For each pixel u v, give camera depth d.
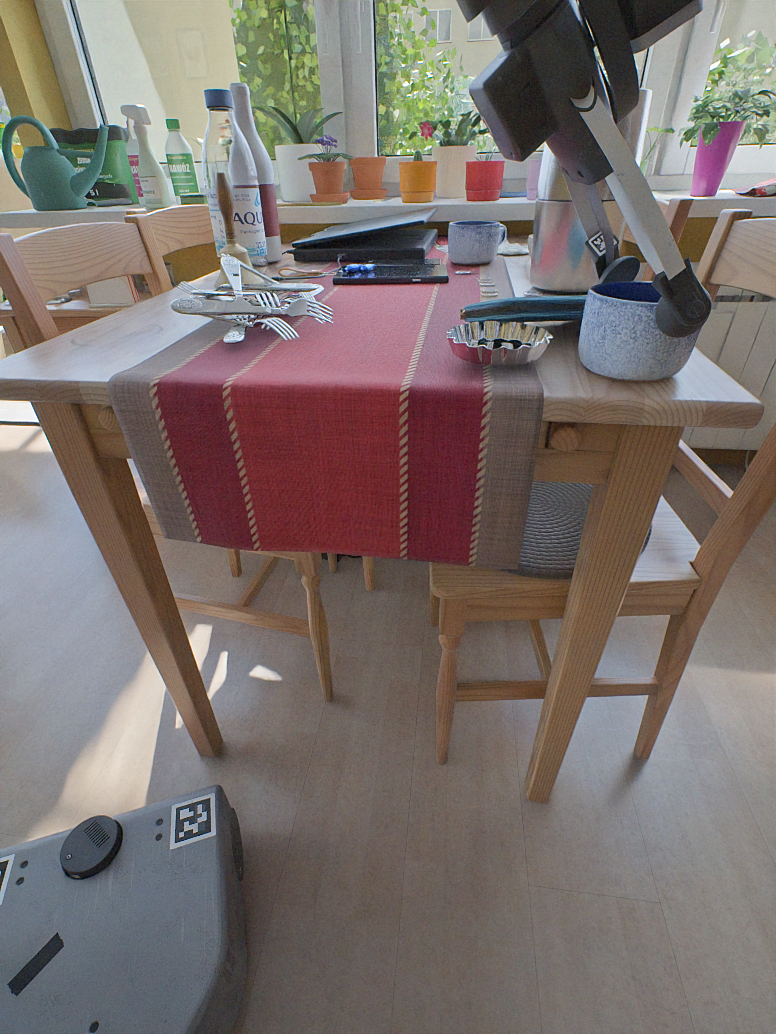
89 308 1.324
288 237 1.564
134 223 0.877
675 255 0.349
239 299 0.590
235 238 0.811
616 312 0.405
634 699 1.025
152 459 0.499
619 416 0.413
